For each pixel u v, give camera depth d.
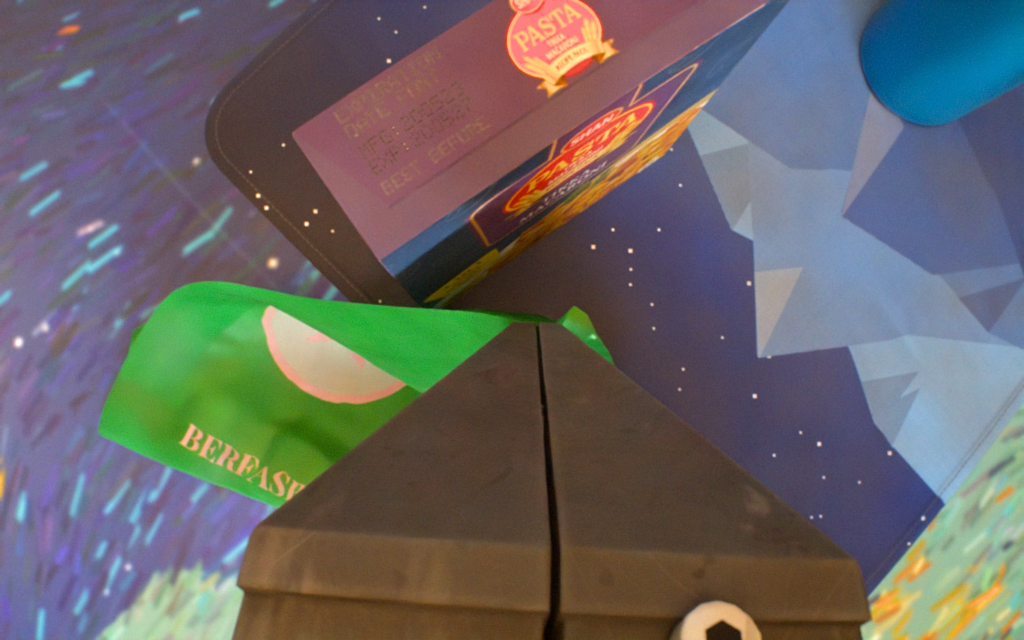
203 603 0.259
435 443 0.069
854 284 0.274
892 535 0.268
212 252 0.268
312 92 0.271
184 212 0.268
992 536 0.270
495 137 0.140
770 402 0.270
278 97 0.271
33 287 0.264
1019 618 0.269
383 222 0.139
